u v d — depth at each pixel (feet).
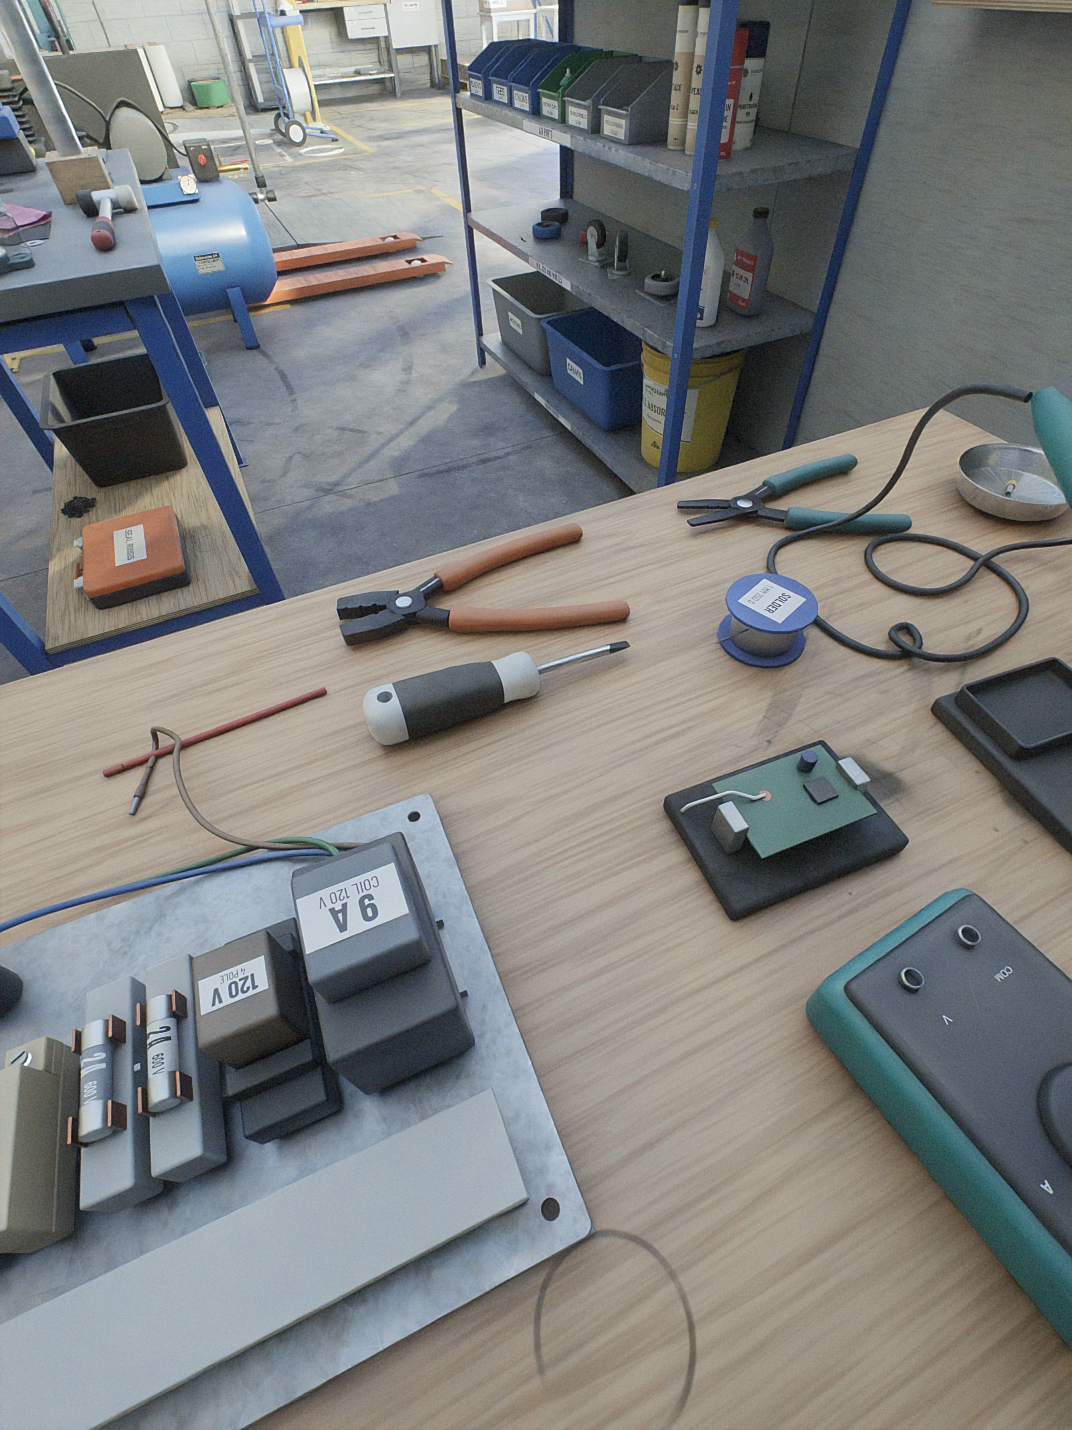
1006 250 4.173
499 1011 0.895
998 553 1.519
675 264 6.553
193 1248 0.645
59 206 4.457
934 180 4.416
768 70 5.256
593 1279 0.742
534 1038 0.908
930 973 0.813
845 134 4.864
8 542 6.961
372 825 1.092
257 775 1.216
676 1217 0.775
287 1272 0.631
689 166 4.582
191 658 1.426
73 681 1.393
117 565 5.089
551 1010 0.931
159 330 3.784
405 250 13.241
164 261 8.992
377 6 24.876
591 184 7.941
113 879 1.088
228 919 0.994
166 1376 0.588
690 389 5.981
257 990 0.723
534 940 0.997
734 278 5.541
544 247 7.068
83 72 8.301
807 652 1.373
